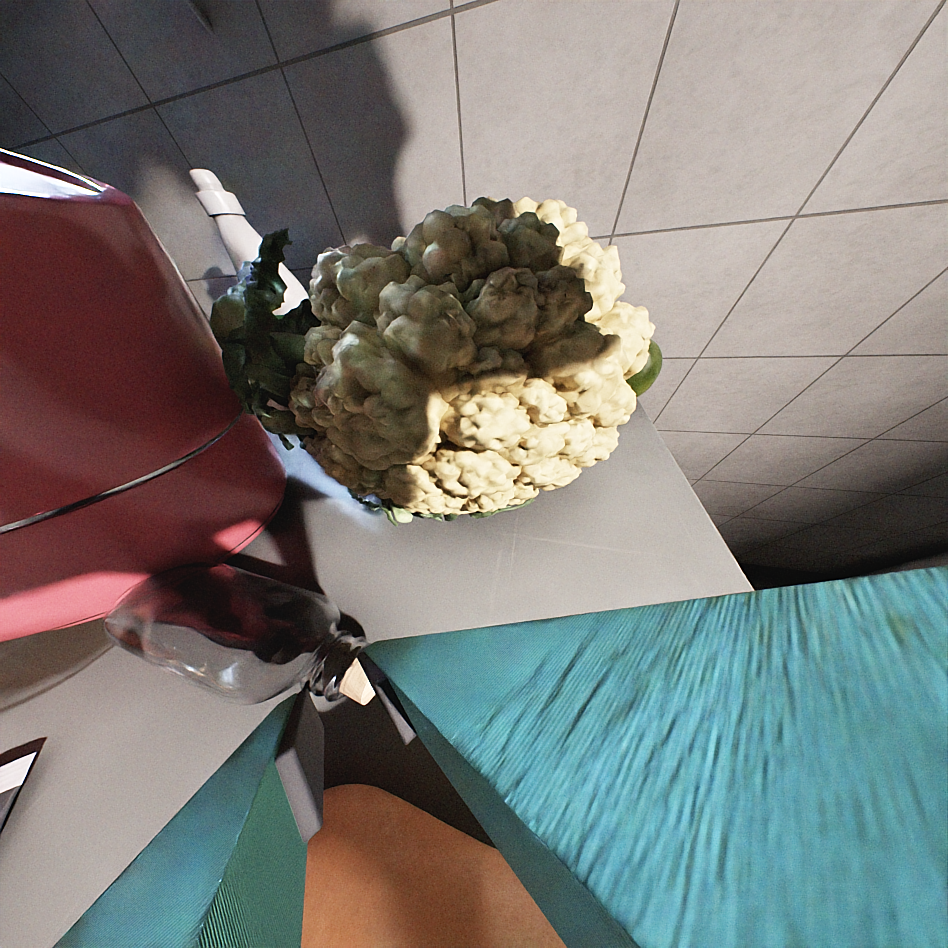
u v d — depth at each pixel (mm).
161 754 84
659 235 253
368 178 259
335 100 224
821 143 197
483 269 61
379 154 244
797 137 197
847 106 184
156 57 223
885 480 440
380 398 61
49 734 90
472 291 60
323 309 72
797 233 236
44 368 51
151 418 71
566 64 191
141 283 63
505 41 188
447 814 70
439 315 57
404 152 240
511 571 124
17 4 214
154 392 70
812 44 169
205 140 259
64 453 59
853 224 226
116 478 70
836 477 454
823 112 187
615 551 128
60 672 104
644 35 177
